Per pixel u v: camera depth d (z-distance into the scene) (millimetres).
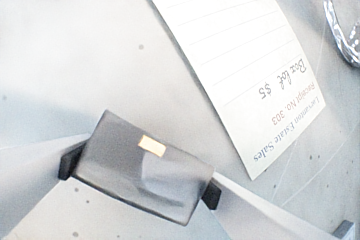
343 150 124
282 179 101
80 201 70
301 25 117
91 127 74
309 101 110
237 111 92
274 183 99
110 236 72
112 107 77
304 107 108
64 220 67
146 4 84
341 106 126
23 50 66
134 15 82
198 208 85
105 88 77
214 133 89
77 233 68
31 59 67
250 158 93
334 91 124
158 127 82
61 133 70
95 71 76
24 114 66
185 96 87
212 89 89
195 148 86
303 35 116
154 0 83
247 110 94
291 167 104
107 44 78
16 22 65
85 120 73
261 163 95
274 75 101
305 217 107
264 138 96
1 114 62
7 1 64
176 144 84
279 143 99
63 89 71
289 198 102
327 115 118
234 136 91
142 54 82
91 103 75
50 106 69
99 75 76
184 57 88
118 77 78
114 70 78
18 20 66
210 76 89
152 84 83
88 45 75
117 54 79
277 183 100
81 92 74
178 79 86
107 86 77
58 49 71
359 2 152
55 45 71
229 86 92
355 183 131
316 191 111
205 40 90
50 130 69
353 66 138
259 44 100
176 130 84
